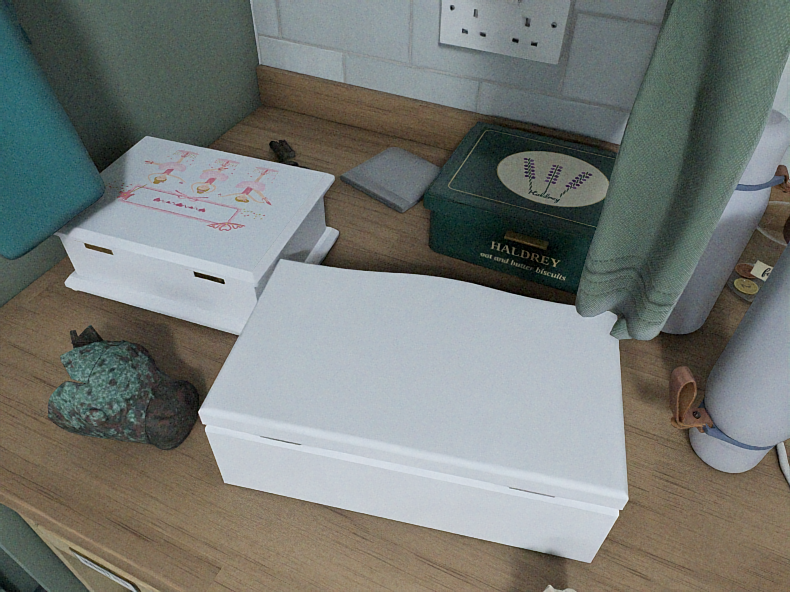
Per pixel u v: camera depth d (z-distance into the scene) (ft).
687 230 0.707
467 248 2.198
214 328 2.009
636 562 1.478
